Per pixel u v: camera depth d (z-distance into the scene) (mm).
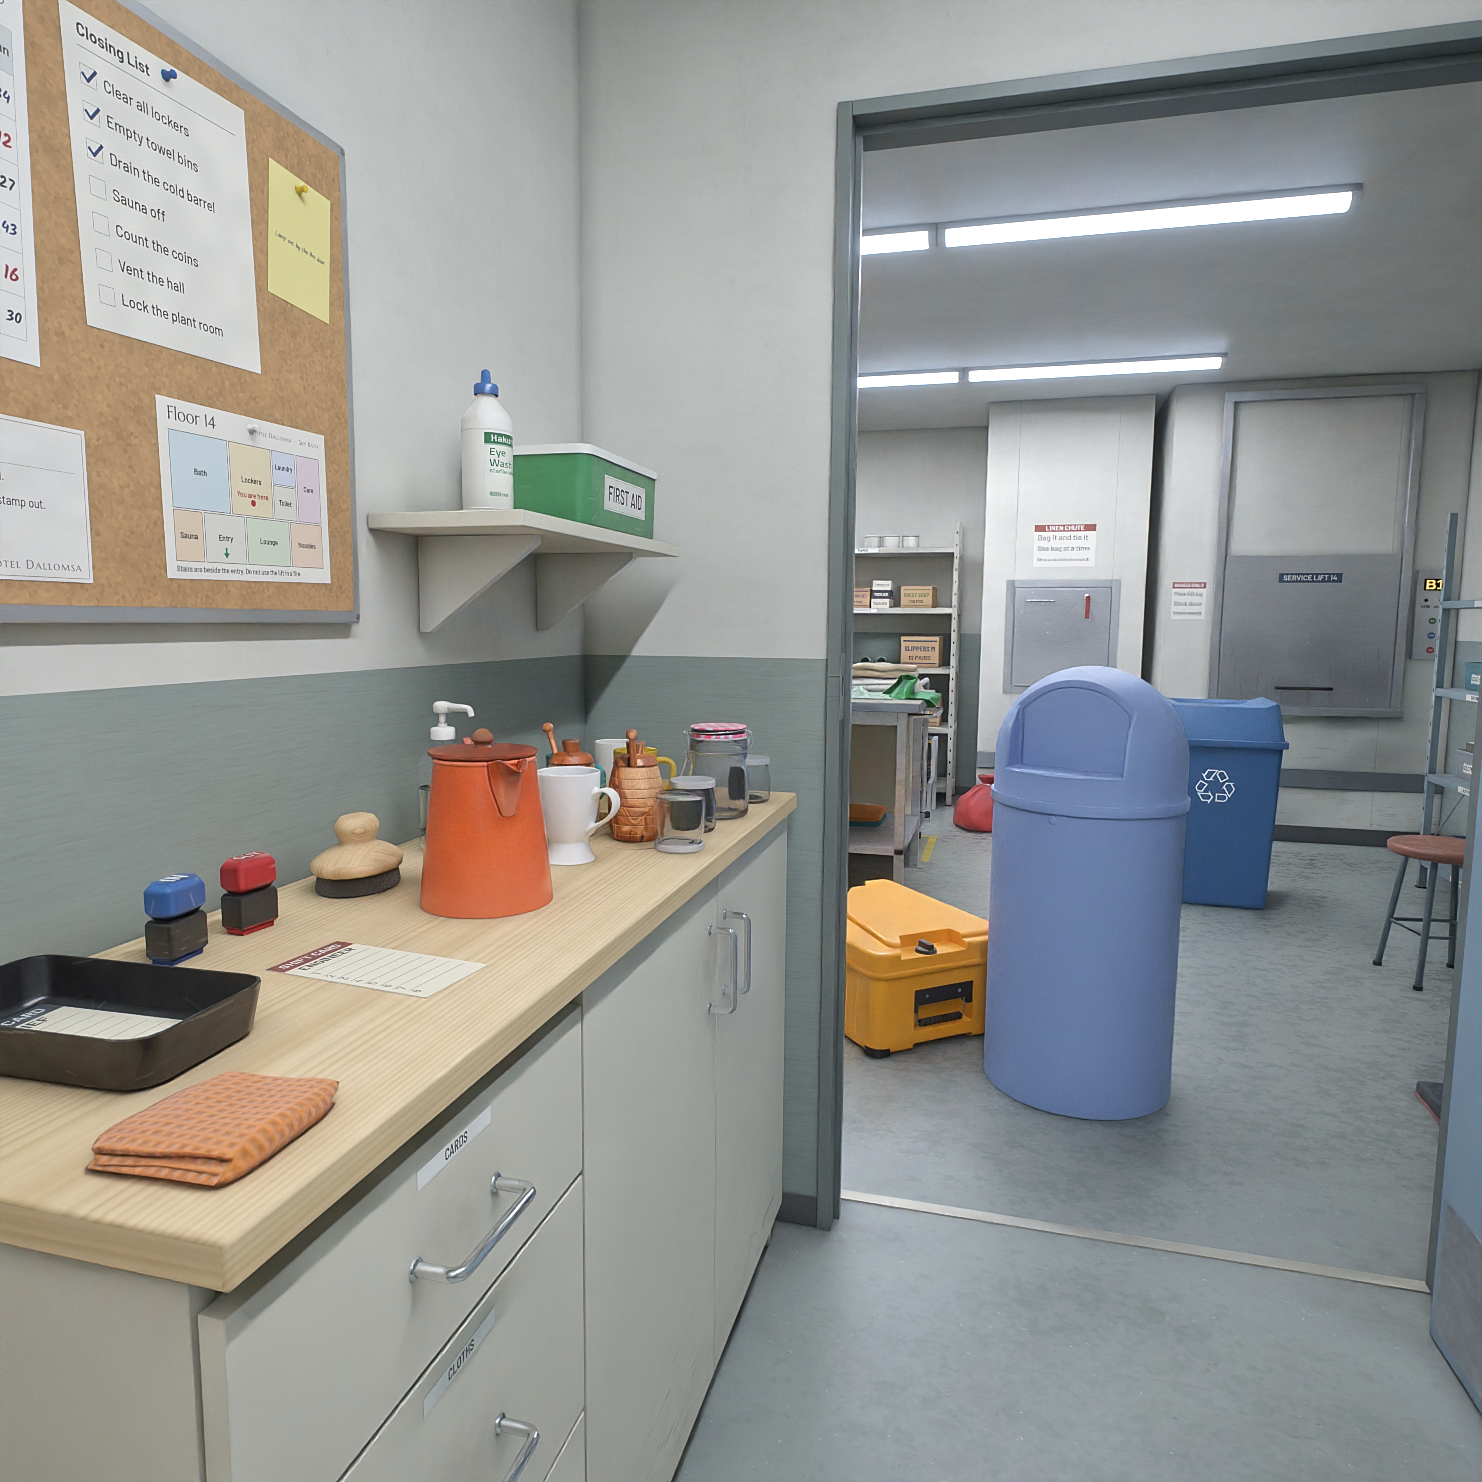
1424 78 1578
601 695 1951
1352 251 3449
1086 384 5393
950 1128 2328
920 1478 1375
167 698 988
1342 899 4311
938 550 6284
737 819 1555
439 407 1432
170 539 961
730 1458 1405
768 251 1778
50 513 840
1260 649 5373
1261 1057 2726
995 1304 1728
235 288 1028
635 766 1376
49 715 867
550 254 1748
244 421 1047
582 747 1959
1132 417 5643
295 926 997
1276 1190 2084
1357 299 3955
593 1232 989
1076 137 2659
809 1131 1931
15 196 801
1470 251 3440
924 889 4415
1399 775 5276
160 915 870
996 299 3992
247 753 1095
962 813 5690
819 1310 1709
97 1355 537
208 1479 527
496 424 1292
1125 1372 1573
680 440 1857
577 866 1249
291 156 1100
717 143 1782
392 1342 660
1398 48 1496
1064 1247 1887
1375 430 5156
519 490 1447
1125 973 2332
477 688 1563
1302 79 1565
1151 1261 1848
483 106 1516
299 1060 695
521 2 1616
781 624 1842
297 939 957
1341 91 1618
